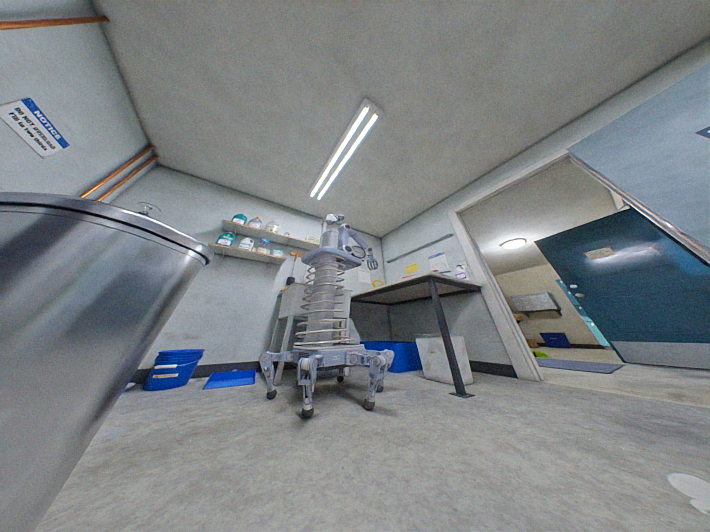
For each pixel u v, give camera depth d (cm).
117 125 132.0
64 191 115.7
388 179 204.7
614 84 126.5
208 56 113.5
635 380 120.1
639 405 78.8
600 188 217.6
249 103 136.8
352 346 99.6
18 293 21.1
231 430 58.8
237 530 29.0
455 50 111.2
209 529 29.2
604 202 241.0
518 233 316.2
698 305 157.9
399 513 31.8
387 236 315.1
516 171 172.0
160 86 127.4
